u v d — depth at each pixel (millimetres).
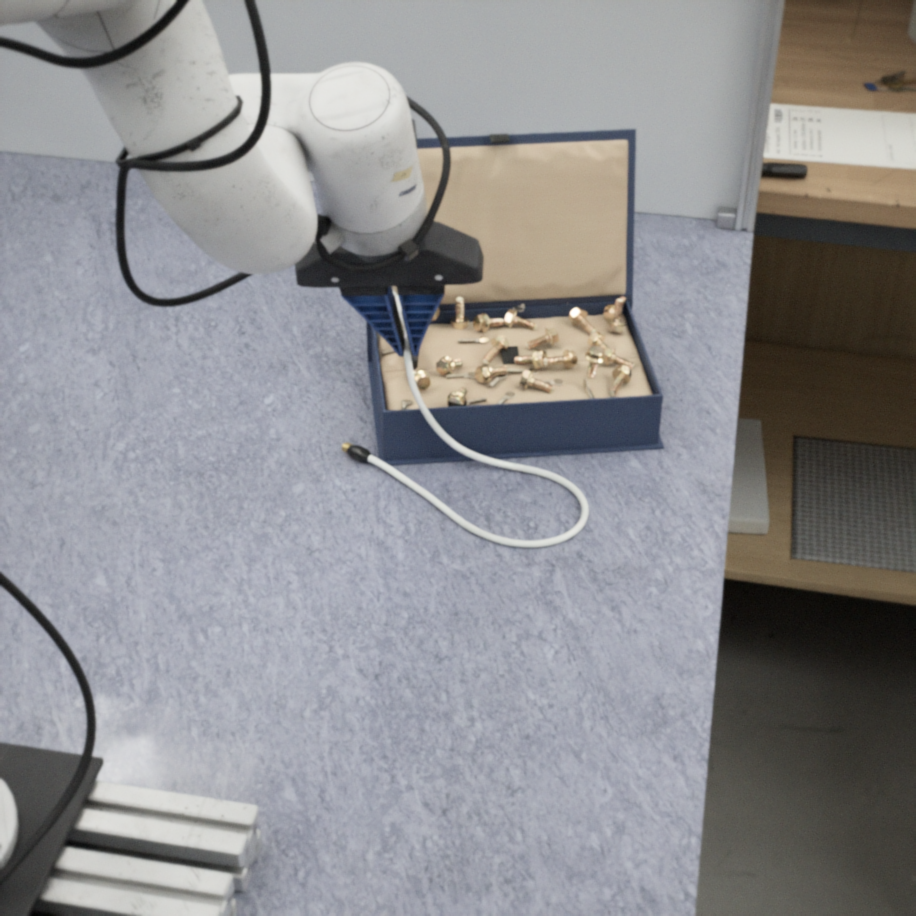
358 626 1214
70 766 1040
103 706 1146
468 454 1361
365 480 1358
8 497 1337
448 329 1461
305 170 1059
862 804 2249
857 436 2527
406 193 1105
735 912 2102
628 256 1471
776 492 2413
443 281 1219
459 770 1100
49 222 1713
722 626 2538
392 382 1393
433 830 1058
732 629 2532
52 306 1577
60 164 1820
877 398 2611
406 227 1135
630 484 1355
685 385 1473
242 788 1086
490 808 1073
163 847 1004
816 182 1817
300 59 1703
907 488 2422
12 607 1229
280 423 1423
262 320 1559
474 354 1432
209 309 1574
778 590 2606
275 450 1391
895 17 2208
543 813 1070
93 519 1314
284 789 1086
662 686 1165
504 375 1400
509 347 1427
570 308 1483
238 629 1211
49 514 1319
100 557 1276
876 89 2012
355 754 1111
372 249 1143
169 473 1364
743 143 1665
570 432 1378
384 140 1045
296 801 1077
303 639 1203
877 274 2687
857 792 2266
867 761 2313
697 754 1113
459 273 1208
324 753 1112
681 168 1695
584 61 1644
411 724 1134
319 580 1256
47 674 1172
